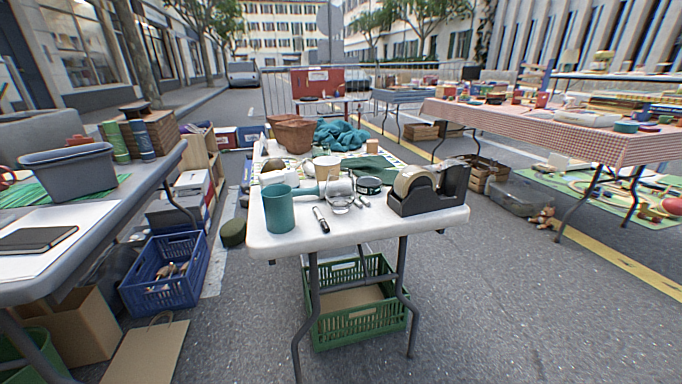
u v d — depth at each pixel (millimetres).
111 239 803
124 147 1127
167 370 1038
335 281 1365
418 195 673
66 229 646
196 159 2178
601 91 1758
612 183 2507
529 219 1941
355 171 953
